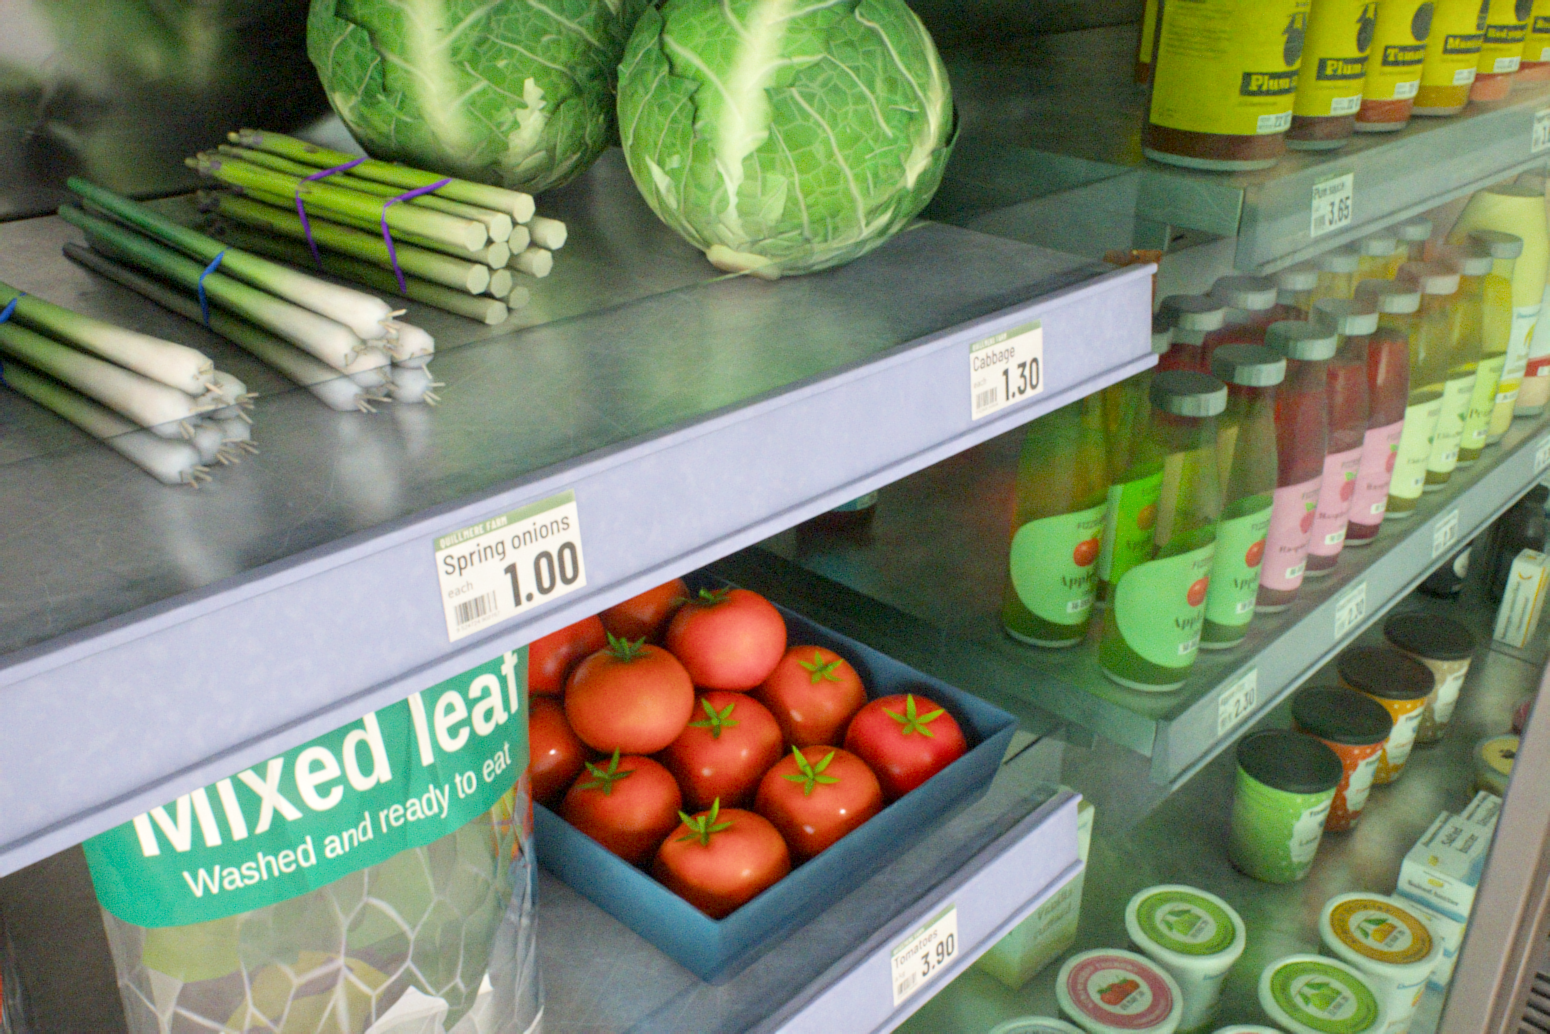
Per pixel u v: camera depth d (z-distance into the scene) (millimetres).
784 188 582
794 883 656
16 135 685
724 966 644
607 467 446
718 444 483
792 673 796
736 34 571
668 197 611
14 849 334
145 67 719
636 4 696
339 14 667
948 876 732
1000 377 595
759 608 784
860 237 611
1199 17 691
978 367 583
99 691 345
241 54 753
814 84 565
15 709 331
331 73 684
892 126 582
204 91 744
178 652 358
